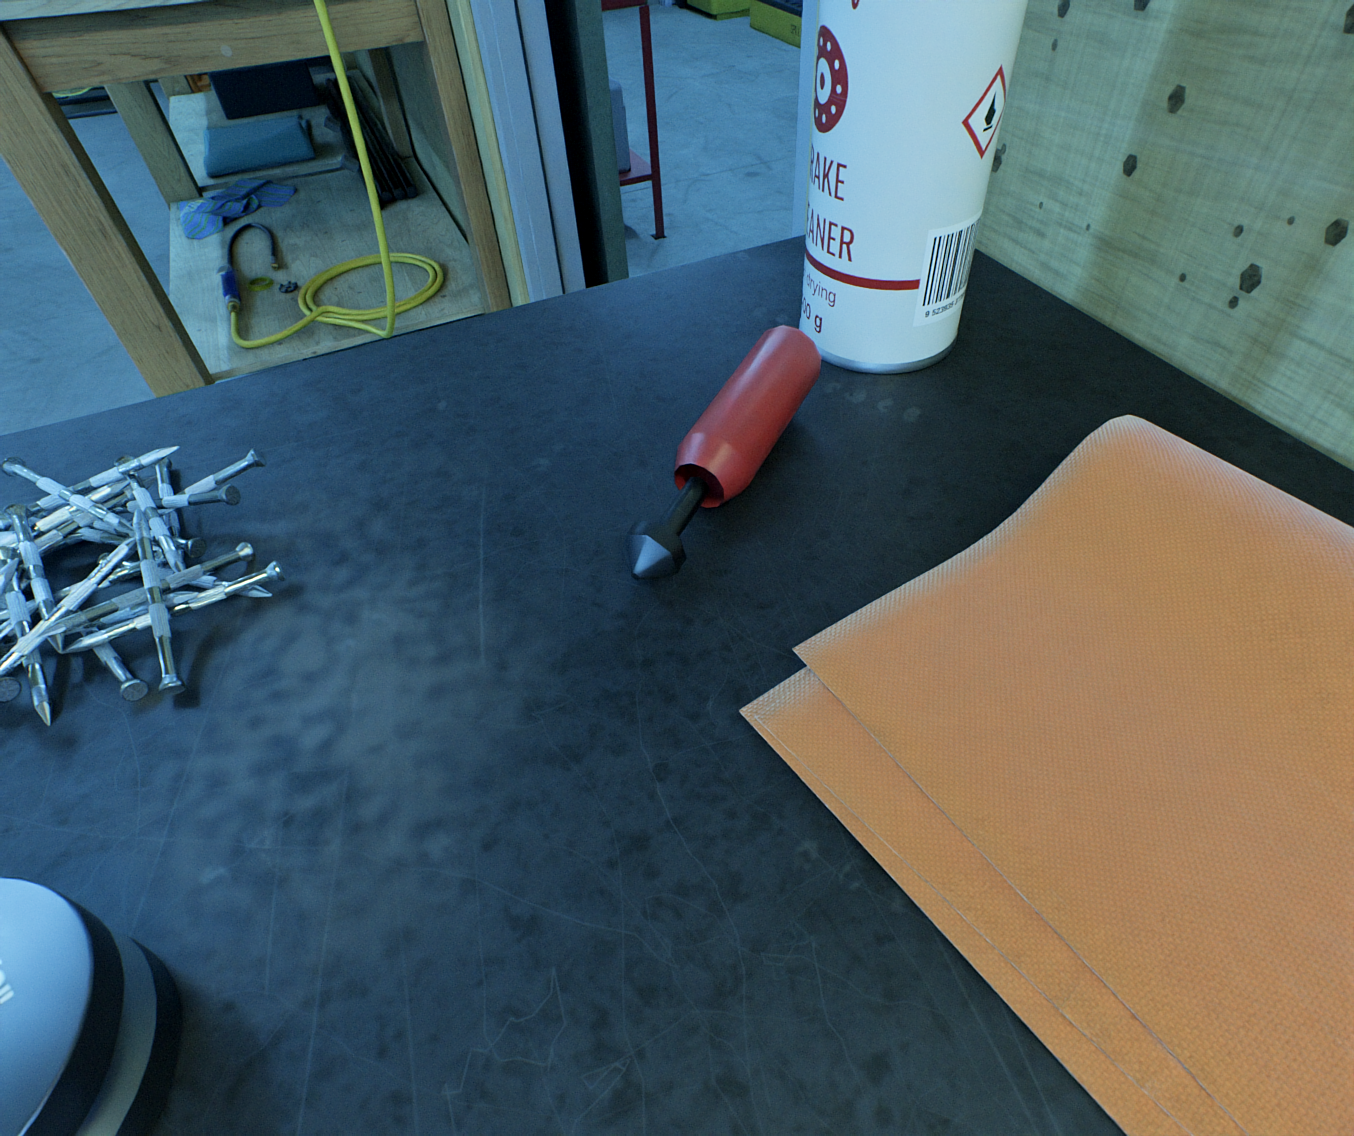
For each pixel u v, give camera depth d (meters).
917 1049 0.150
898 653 0.208
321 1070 0.152
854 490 0.262
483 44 1.186
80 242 1.279
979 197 0.272
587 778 0.194
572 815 0.187
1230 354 0.297
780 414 0.261
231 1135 0.146
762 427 0.253
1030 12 0.327
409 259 1.867
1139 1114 0.140
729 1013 0.156
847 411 0.293
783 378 0.264
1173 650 0.200
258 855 0.183
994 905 0.164
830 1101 0.145
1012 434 0.280
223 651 0.226
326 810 0.190
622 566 0.243
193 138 2.589
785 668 0.214
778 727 0.196
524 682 0.214
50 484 0.249
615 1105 0.146
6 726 0.211
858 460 0.273
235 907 0.175
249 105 2.706
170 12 1.170
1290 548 0.198
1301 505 0.210
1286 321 0.275
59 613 0.219
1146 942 0.156
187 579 0.234
